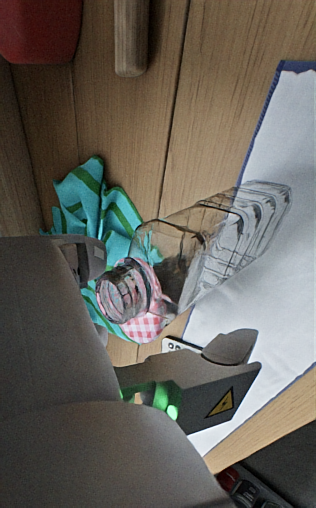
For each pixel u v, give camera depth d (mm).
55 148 302
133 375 65
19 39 186
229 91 162
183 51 167
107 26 190
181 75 175
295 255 189
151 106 200
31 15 178
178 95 183
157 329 237
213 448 458
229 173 189
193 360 72
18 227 392
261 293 225
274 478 1549
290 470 1396
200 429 81
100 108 232
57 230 357
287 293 209
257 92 153
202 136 187
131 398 61
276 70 143
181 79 176
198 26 155
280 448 1348
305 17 126
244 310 247
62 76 240
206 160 195
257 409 316
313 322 208
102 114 234
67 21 193
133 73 182
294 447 1268
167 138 206
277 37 136
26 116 305
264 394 293
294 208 173
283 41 135
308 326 212
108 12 184
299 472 1352
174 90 184
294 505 1566
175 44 168
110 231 306
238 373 66
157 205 249
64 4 185
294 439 1236
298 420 280
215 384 65
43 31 189
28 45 192
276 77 144
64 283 51
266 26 136
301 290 200
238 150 177
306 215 171
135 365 69
